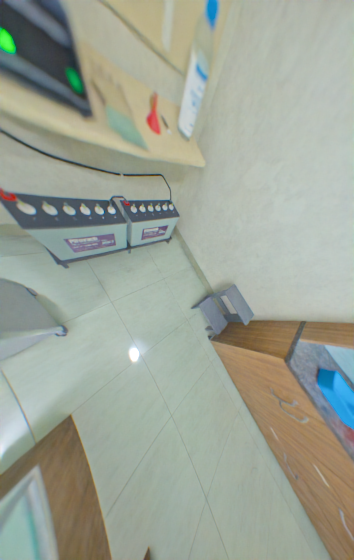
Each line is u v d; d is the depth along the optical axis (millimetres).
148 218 1009
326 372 791
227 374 1475
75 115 461
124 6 558
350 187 624
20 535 590
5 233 950
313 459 966
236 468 1261
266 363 871
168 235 1432
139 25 588
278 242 865
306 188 699
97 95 526
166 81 715
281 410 978
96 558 776
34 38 370
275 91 687
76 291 1028
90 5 542
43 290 952
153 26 604
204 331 1487
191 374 1277
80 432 872
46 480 643
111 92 522
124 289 1195
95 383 942
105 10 556
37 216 692
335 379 746
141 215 985
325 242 724
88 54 554
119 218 892
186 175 1194
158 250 1494
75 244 874
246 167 840
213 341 1321
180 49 669
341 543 1165
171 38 640
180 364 1251
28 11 354
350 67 572
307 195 705
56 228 718
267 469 1401
